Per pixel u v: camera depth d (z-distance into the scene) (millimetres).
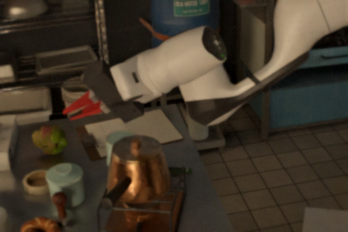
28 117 3291
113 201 1319
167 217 1549
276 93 3459
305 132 3628
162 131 1967
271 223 2882
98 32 3531
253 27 3460
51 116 3598
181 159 1824
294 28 1061
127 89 1020
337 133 3602
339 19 1055
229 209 2994
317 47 3534
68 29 3531
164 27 3269
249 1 3147
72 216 1571
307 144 3505
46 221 1526
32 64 3589
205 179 1726
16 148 1913
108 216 1590
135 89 1032
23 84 3639
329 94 3543
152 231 1501
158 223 1528
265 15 3186
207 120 1117
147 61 1052
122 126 2005
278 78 1094
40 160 1846
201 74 1050
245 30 3623
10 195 1686
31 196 1679
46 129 1820
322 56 3385
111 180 1468
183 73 1037
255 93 1104
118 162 1432
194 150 1866
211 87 1102
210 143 3397
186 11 3187
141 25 3619
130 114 1144
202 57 1019
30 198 1671
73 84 3215
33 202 1654
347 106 3617
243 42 3701
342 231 1541
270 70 1089
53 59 3392
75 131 1997
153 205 1533
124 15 3564
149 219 1540
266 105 3440
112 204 1313
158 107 2126
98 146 1892
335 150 3435
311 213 1615
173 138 1925
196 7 3185
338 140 3530
